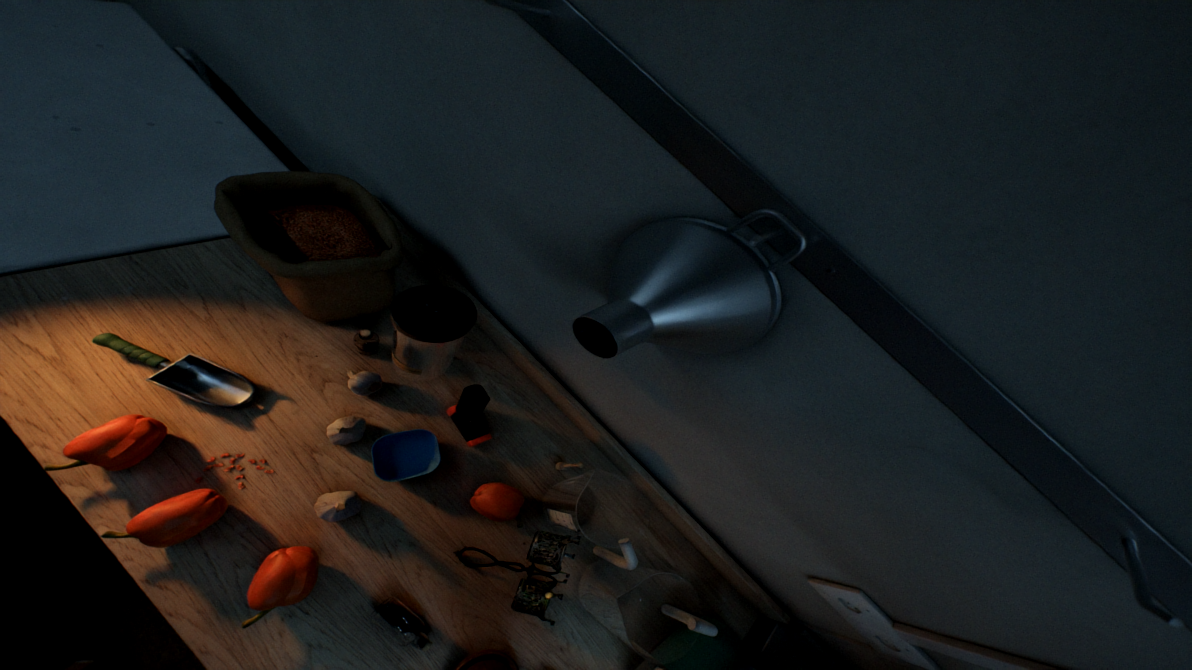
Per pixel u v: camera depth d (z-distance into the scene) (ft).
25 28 2.696
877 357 1.171
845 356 1.235
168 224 2.442
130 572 1.634
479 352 2.744
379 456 2.162
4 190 2.192
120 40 2.940
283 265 1.744
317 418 2.167
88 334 1.957
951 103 0.775
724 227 1.207
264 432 2.043
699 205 1.255
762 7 0.874
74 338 1.928
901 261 0.987
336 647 1.763
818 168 0.985
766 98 0.969
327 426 2.167
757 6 0.878
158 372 1.888
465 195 2.104
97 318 2.002
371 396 2.330
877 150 0.890
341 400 2.257
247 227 1.767
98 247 2.235
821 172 0.986
